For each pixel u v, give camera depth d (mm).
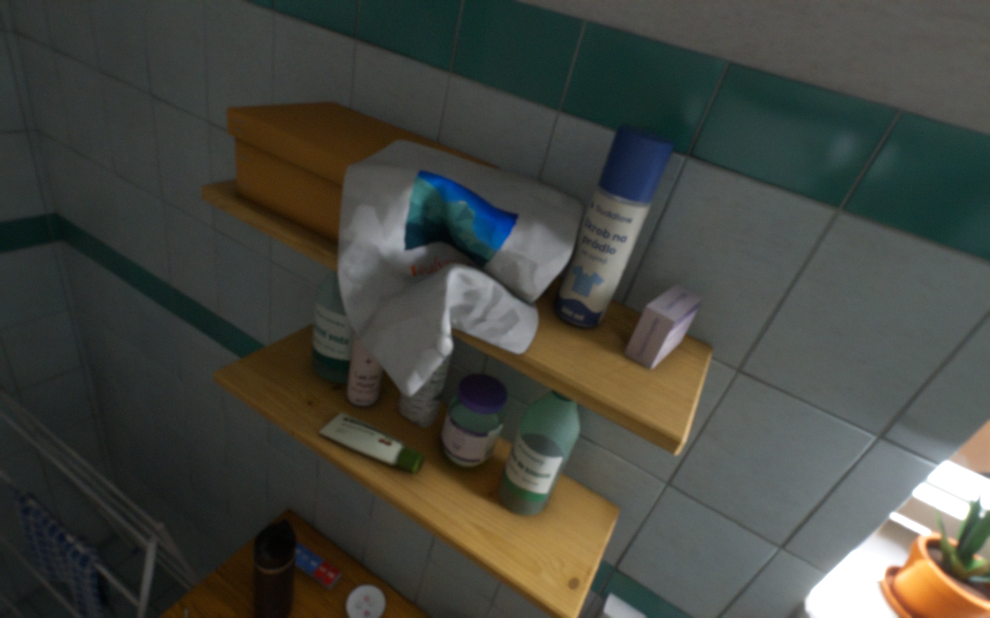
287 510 1230
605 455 729
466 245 510
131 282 1208
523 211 526
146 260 1136
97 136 1049
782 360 565
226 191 625
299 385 795
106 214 1146
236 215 609
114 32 904
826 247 506
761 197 517
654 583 772
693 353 566
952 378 496
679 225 565
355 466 694
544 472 644
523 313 529
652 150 452
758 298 554
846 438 563
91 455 1649
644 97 535
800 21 461
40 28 1006
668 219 568
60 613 1653
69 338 1423
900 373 515
